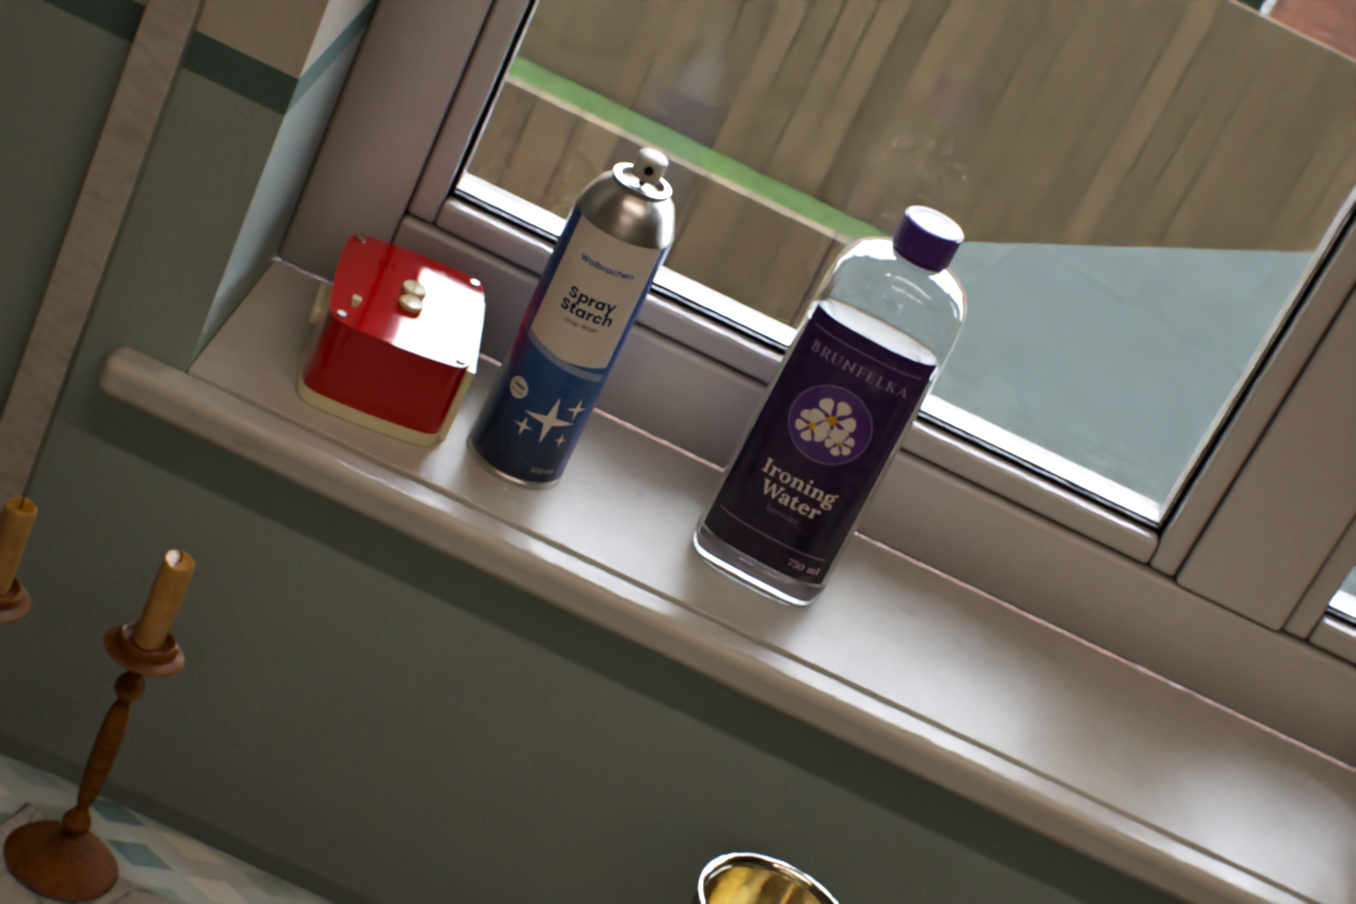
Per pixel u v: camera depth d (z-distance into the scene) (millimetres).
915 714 1483
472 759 1542
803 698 1460
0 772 1413
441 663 1517
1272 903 1474
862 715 1461
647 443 1607
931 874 1525
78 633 1547
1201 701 1629
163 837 1424
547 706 1518
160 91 1376
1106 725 1557
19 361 1476
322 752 1556
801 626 1507
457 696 1525
